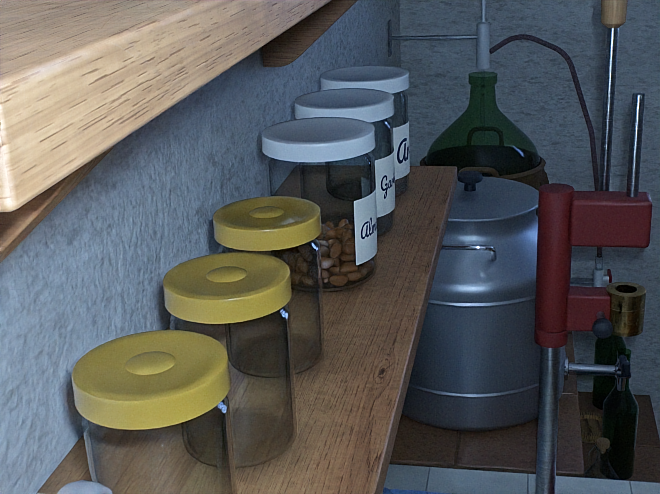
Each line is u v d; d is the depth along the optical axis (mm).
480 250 1542
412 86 2349
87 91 192
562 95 2289
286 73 1230
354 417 677
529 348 1574
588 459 2240
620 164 2320
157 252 812
